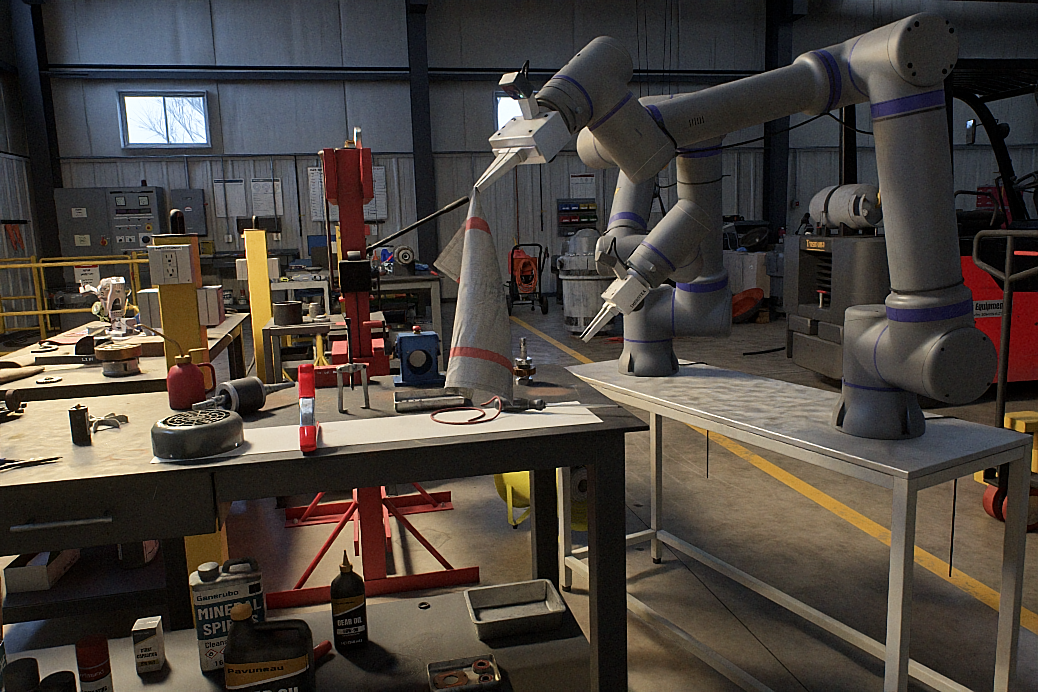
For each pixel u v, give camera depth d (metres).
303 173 11.691
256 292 4.007
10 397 1.714
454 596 2.317
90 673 1.735
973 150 14.162
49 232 10.722
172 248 2.080
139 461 1.485
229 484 1.493
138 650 1.960
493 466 1.605
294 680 1.691
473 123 12.261
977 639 2.356
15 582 2.430
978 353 1.517
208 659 1.952
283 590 2.816
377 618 2.203
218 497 1.521
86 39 10.933
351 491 3.831
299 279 6.733
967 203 14.297
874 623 2.465
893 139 1.481
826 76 1.550
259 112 11.556
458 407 1.809
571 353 7.468
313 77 11.507
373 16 11.708
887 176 1.514
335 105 11.764
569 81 1.317
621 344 7.891
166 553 2.418
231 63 11.387
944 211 1.484
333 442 1.567
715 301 2.359
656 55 12.757
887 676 1.588
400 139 12.046
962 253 4.870
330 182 2.473
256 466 1.460
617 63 1.355
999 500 3.184
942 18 1.409
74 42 10.911
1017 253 2.953
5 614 2.340
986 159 14.250
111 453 1.545
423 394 1.924
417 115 11.535
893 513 1.536
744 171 13.243
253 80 11.495
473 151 12.107
